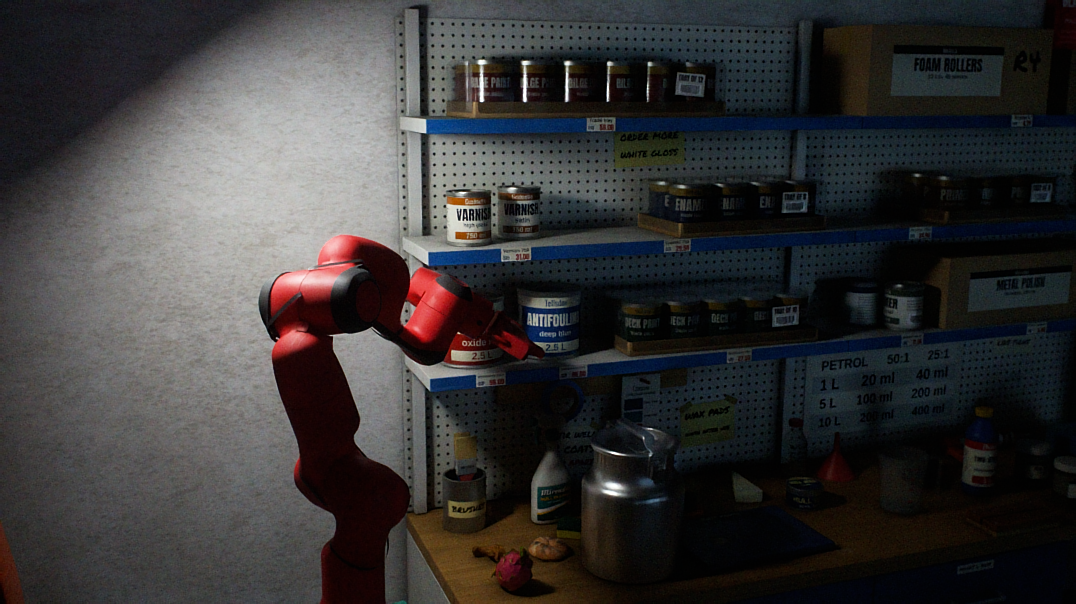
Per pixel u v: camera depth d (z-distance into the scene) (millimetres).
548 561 2354
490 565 2334
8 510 2310
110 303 2303
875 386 3053
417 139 2433
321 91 2373
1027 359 3240
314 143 2389
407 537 2620
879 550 2415
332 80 2376
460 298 2045
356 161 2429
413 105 2416
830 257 2921
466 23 2451
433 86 2452
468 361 2362
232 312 2396
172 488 2423
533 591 2214
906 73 2598
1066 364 3300
